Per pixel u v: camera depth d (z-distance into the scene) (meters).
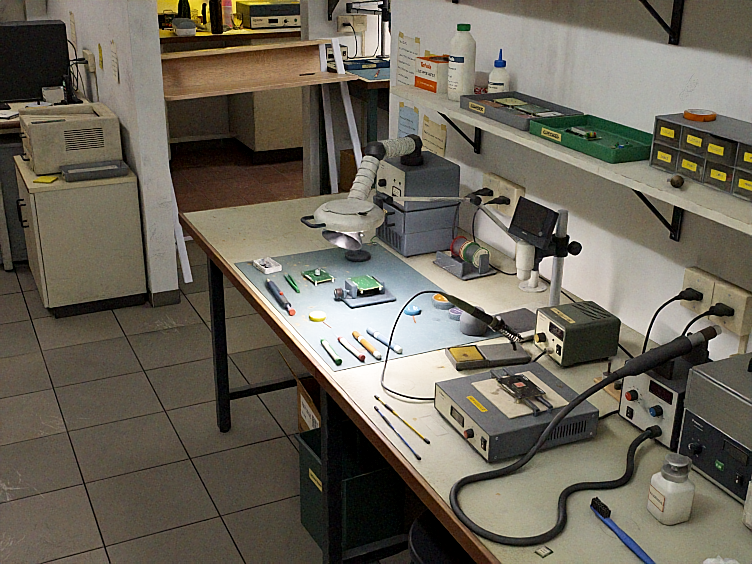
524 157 2.455
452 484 1.571
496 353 1.991
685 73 1.889
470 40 2.336
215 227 2.792
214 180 6.053
